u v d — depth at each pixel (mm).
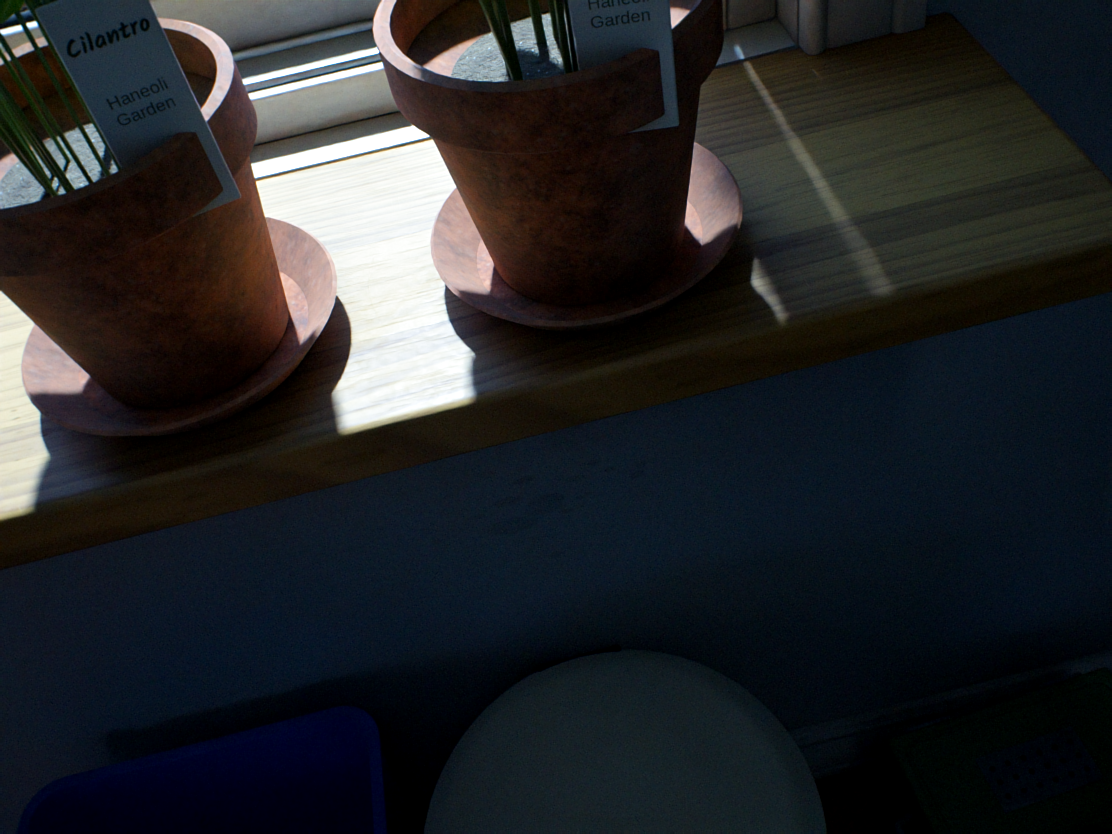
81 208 349
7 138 385
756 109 536
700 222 476
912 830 1085
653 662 838
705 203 478
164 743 953
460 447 449
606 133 365
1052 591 1071
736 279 455
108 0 326
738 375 450
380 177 547
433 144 560
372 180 546
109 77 340
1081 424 873
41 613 790
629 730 787
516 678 994
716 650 1029
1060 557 1025
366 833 1043
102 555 757
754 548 914
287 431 435
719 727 787
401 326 468
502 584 880
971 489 911
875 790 1240
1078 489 943
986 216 457
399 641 910
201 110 369
